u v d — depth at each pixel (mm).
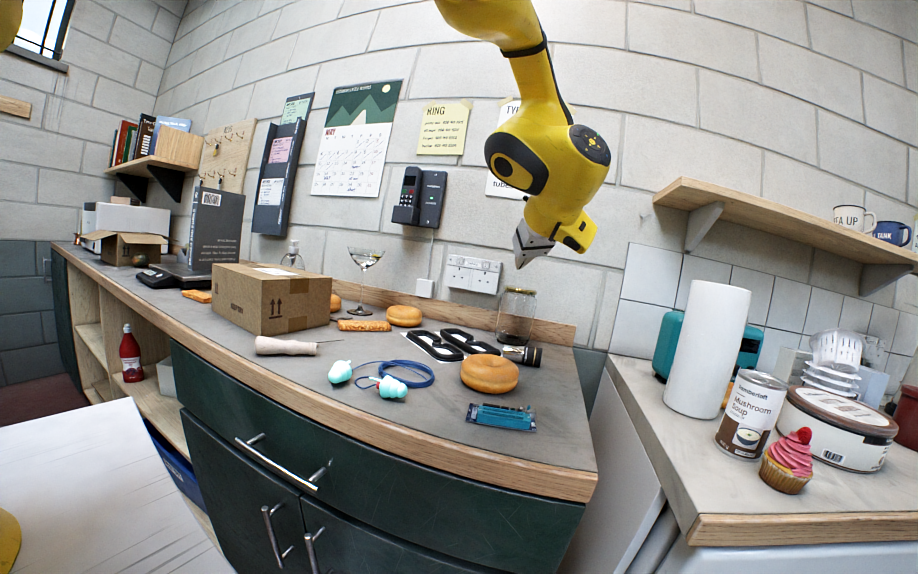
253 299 460
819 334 437
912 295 508
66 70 695
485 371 431
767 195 635
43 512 72
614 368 668
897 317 524
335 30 878
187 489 644
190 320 444
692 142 675
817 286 615
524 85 402
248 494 407
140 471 136
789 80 565
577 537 549
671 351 551
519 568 294
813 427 281
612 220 748
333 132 899
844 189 559
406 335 652
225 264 535
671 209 710
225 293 499
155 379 741
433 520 311
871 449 212
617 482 443
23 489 74
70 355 816
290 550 384
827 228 445
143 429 175
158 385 719
